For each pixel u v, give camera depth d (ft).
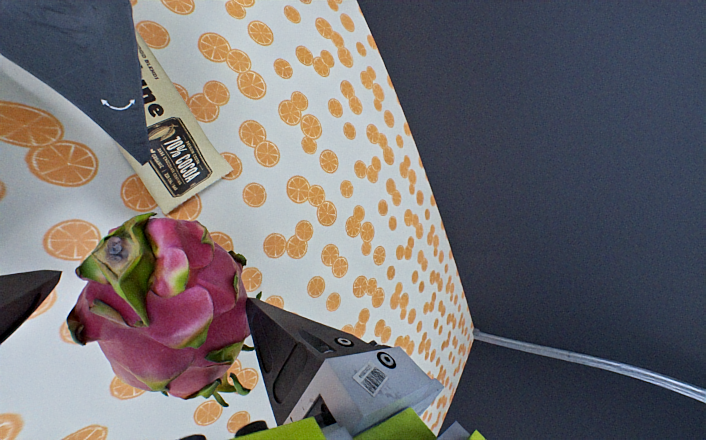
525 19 0.751
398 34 1.054
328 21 0.905
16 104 0.334
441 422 1.758
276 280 0.739
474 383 1.936
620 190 0.899
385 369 0.250
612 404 1.340
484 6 0.797
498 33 0.835
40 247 0.348
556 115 0.899
